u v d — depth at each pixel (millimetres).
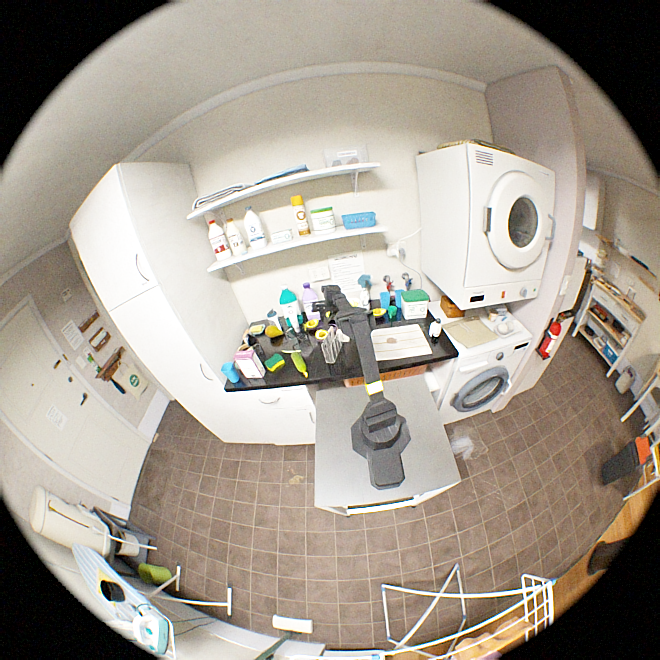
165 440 1653
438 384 1116
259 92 541
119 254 522
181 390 1051
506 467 940
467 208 582
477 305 816
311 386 1086
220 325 1078
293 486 1258
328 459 617
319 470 590
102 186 328
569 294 745
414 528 857
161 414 1931
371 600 491
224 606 399
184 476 1327
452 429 1350
